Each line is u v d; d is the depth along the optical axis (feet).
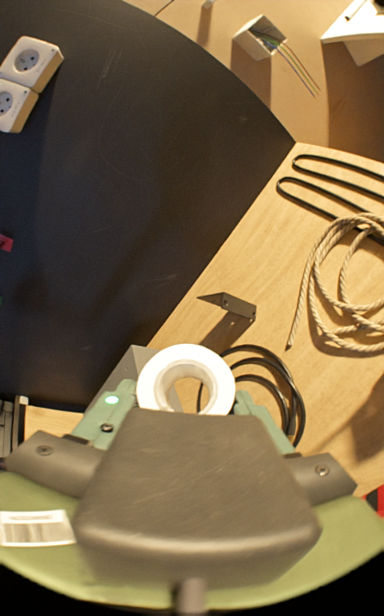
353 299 0.788
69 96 0.781
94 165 1.052
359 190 0.861
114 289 1.557
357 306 0.727
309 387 0.816
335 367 0.757
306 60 1.077
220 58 1.015
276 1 0.675
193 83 0.923
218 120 1.095
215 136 1.152
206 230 1.521
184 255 1.583
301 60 1.076
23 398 1.937
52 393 2.060
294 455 0.187
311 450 0.670
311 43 0.961
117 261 1.440
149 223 1.361
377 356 0.624
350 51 0.973
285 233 1.206
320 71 1.151
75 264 1.347
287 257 1.150
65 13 0.444
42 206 1.070
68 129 0.887
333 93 1.305
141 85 0.864
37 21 0.413
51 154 0.930
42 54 0.501
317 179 1.099
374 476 0.396
